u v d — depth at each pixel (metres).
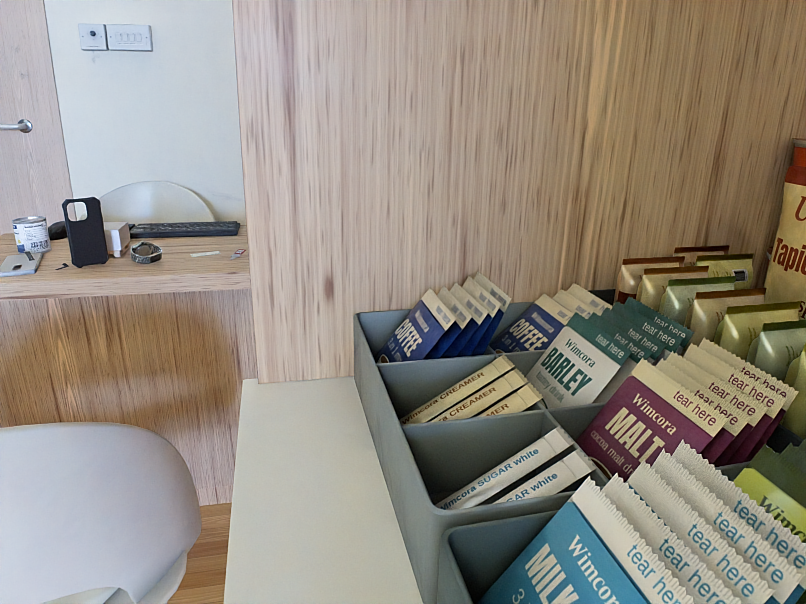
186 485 0.830
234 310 1.399
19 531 0.578
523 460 0.301
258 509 0.320
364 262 0.448
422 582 0.255
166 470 0.765
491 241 0.467
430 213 0.447
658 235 0.504
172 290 1.199
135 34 1.915
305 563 0.283
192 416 1.469
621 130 0.461
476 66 0.416
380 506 0.325
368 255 0.447
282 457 0.368
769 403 0.275
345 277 0.448
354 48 0.393
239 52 0.377
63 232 1.479
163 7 1.938
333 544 0.296
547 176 0.459
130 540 0.713
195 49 2.007
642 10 0.431
